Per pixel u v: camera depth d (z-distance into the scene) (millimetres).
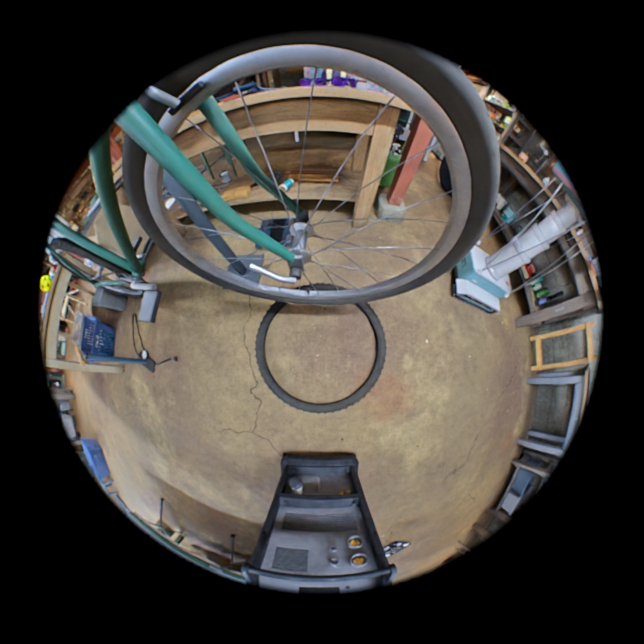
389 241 979
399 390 743
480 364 759
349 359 789
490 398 685
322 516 257
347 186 889
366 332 824
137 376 708
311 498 324
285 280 252
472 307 864
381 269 920
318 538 164
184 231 1002
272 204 1072
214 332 817
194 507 425
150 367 727
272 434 680
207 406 703
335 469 510
